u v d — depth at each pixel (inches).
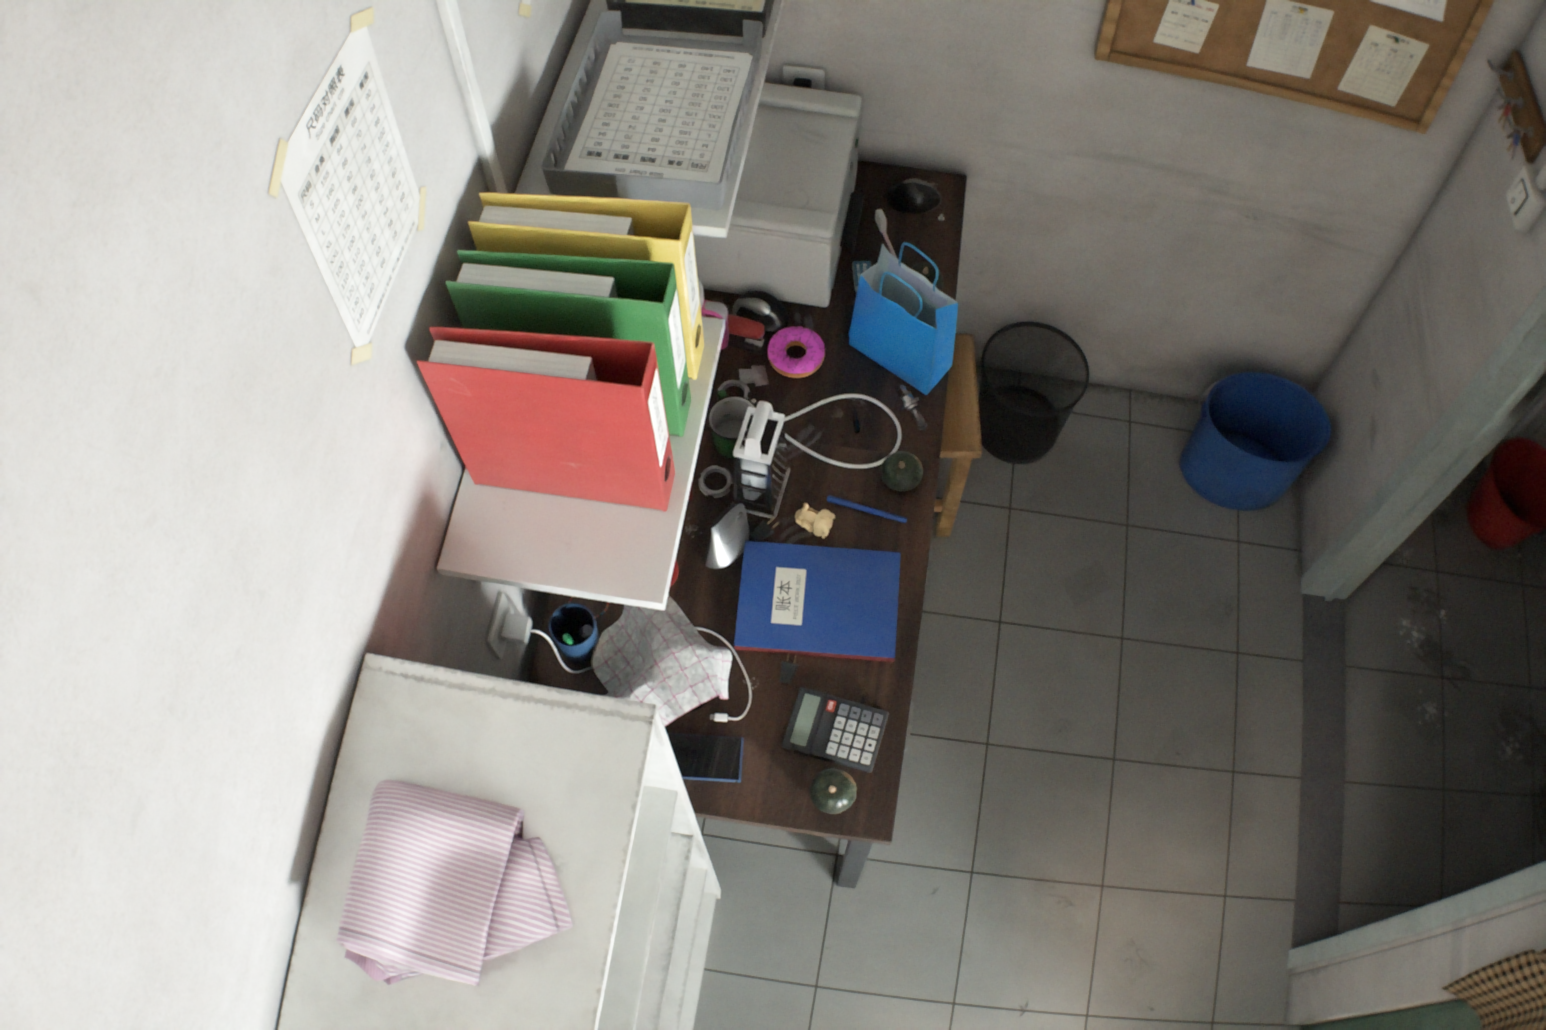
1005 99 89.80
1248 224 96.70
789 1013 96.67
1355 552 103.02
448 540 60.96
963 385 102.34
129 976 33.16
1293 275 101.25
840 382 88.71
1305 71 79.12
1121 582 113.47
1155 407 121.85
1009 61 86.07
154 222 31.00
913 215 95.55
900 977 97.90
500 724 50.70
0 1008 25.89
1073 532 115.80
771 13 69.48
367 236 46.20
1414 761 104.66
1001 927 99.60
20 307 25.49
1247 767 105.18
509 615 72.98
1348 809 102.95
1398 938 76.78
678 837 74.12
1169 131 89.11
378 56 43.68
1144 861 101.74
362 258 46.12
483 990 45.70
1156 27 79.12
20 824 27.36
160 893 35.32
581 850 48.34
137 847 33.81
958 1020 96.11
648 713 50.91
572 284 53.91
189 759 37.12
